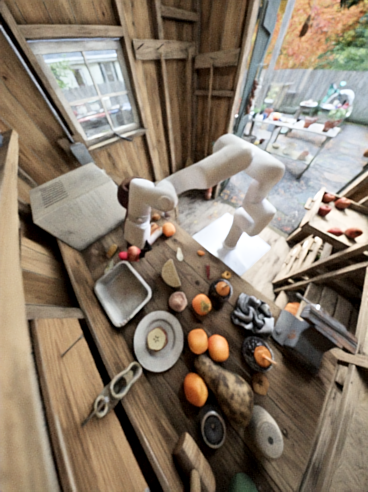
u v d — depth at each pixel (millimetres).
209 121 1432
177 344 422
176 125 1456
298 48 5239
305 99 5107
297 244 1520
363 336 392
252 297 483
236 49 852
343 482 237
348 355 384
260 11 724
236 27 819
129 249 504
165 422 305
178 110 1356
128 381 256
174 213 1770
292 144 2335
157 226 720
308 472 414
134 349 431
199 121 1520
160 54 864
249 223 583
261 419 281
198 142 1730
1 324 64
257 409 309
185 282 562
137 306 512
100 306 476
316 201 840
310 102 3096
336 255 700
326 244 878
